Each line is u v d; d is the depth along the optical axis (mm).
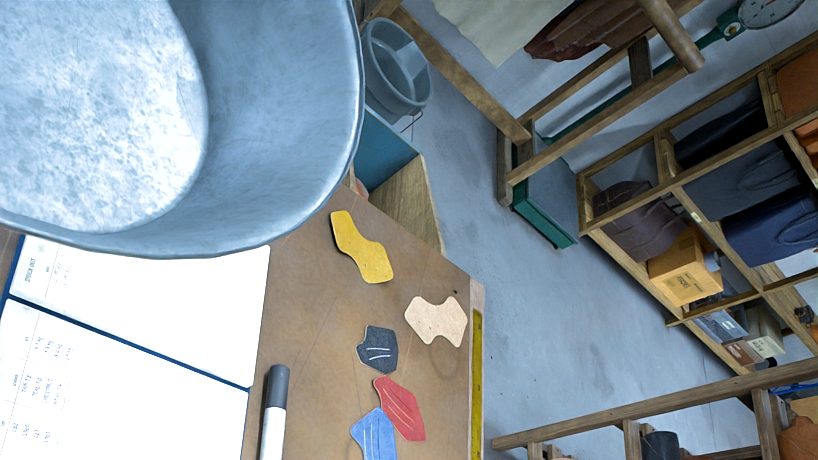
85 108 246
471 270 2487
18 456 422
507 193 2723
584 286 3107
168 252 176
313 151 243
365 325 683
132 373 489
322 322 643
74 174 236
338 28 257
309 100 258
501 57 2206
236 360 546
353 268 693
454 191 2549
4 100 226
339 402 631
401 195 1144
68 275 468
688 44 2085
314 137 247
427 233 1037
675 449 1826
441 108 2643
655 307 3640
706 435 3668
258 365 578
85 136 243
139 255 167
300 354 614
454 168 2593
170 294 520
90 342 473
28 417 432
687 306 3684
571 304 2970
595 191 3218
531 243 2862
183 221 238
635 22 2294
